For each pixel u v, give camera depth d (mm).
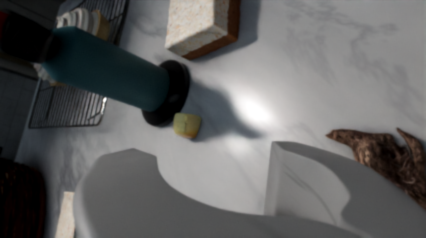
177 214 65
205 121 290
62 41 242
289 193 116
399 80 179
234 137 259
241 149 250
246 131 251
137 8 461
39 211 515
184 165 295
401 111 174
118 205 68
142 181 80
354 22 208
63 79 255
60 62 244
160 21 400
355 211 69
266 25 265
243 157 247
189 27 284
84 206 67
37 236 495
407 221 66
